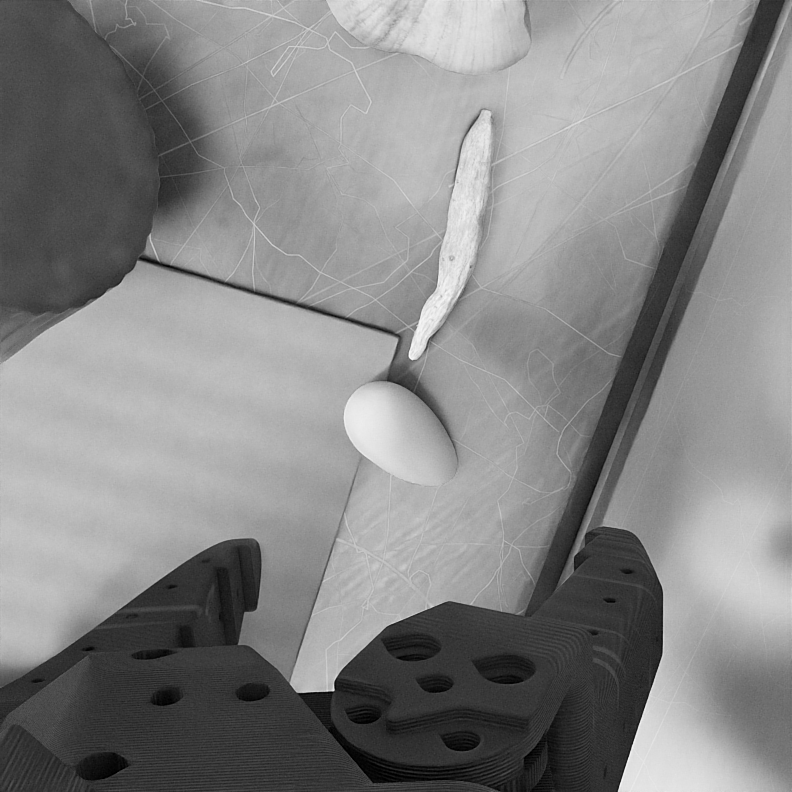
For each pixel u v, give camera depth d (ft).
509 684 0.346
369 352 0.777
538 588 0.969
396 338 0.774
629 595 0.501
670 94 0.733
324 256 0.765
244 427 0.793
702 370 0.738
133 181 0.633
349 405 0.757
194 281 0.763
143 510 0.812
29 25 0.594
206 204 0.755
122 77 0.637
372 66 0.729
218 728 0.335
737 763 0.543
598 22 0.720
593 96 0.734
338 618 0.845
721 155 0.824
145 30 0.723
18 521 0.815
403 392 0.758
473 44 0.628
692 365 0.759
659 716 0.648
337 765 0.314
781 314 0.642
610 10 0.718
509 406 0.796
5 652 0.846
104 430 0.794
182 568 0.563
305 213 0.756
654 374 0.831
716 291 0.755
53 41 0.605
